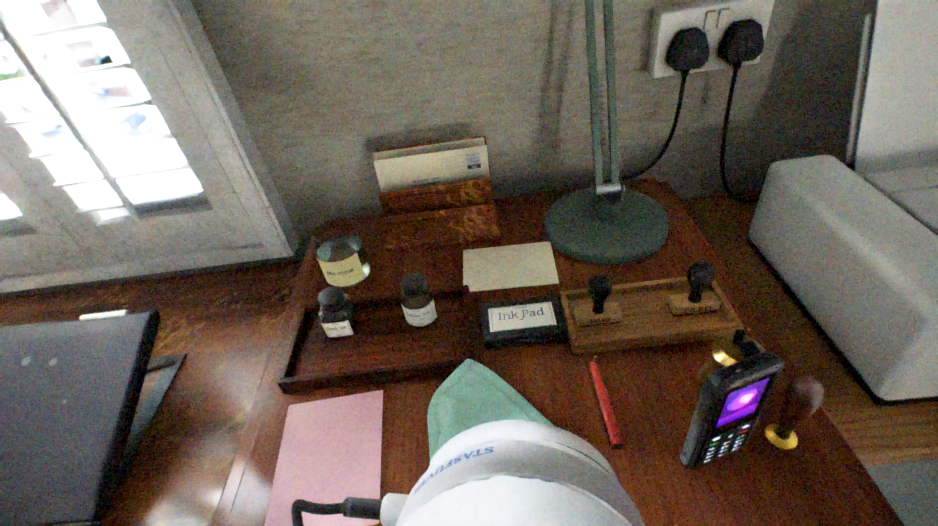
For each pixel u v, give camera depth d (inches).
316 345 23.24
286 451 19.21
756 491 15.82
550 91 28.64
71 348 24.70
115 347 24.40
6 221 31.19
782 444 16.59
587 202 27.82
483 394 20.08
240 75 27.62
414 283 21.87
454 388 20.51
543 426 7.32
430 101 28.86
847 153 25.18
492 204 26.58
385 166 27.23
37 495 21.09
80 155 32.38
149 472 23.15
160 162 32.79
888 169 25.08
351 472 18.15
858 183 23.07
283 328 25.31
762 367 13.54
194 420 25.11
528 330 21.63
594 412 18.79
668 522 15.50
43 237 32.56
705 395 13.84
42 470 21.63
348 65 27.40
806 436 16.94
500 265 26.10
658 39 25.61
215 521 17.96
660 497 16.10
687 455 16.05
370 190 32.76
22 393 23.74
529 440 5.59
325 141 30.37
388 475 18.04
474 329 22.95
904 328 18.28
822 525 14.82
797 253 24.16
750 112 29.78
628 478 16.72
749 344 16.90
